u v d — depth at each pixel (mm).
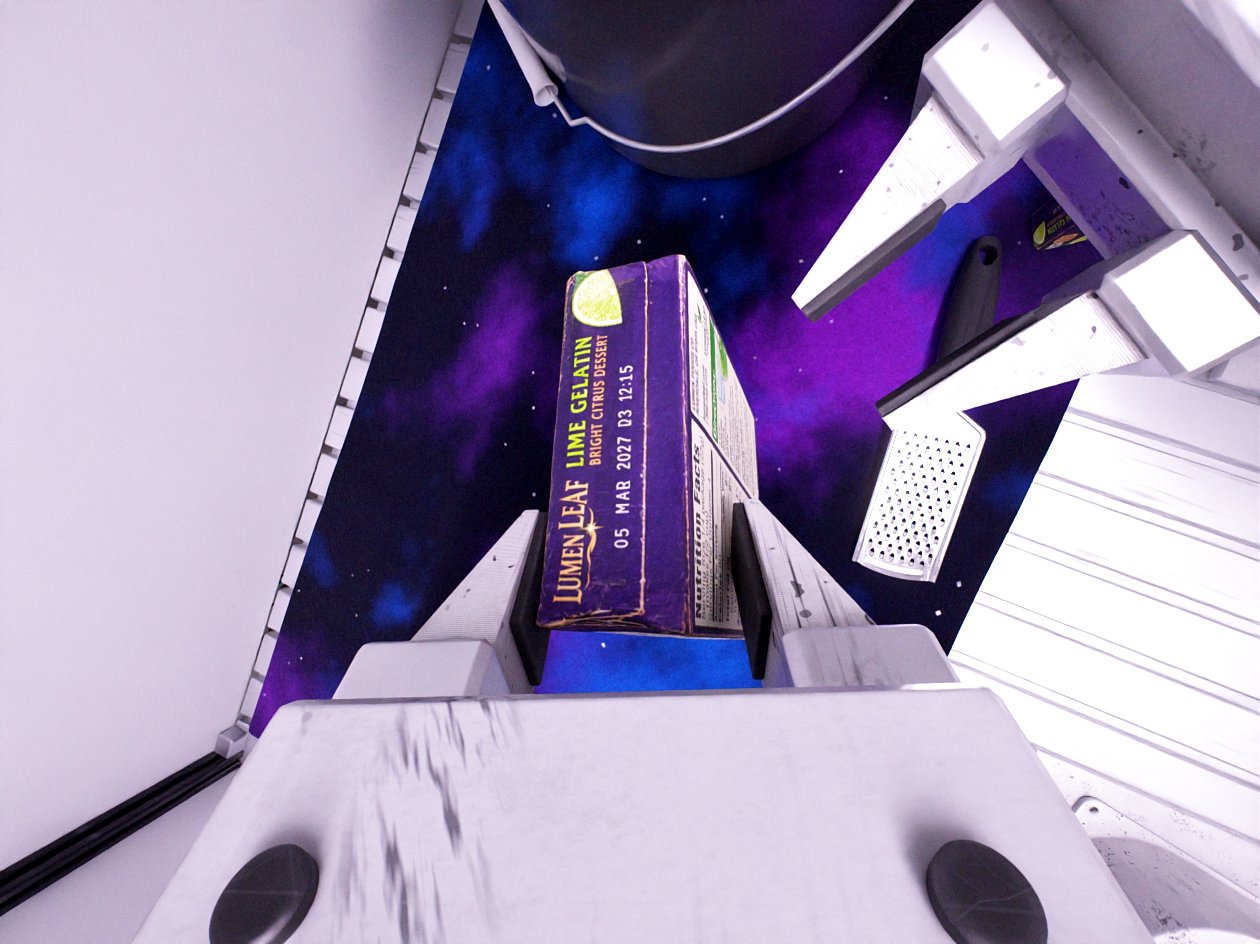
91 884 367
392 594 453
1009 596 358
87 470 302
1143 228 79
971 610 363
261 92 314
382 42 376
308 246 381
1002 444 353
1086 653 350
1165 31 61
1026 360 83
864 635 63
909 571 365
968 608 361
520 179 419
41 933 333
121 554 338
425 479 443
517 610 80
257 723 486
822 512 377
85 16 235
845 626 66
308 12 322
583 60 252
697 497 85
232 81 298
